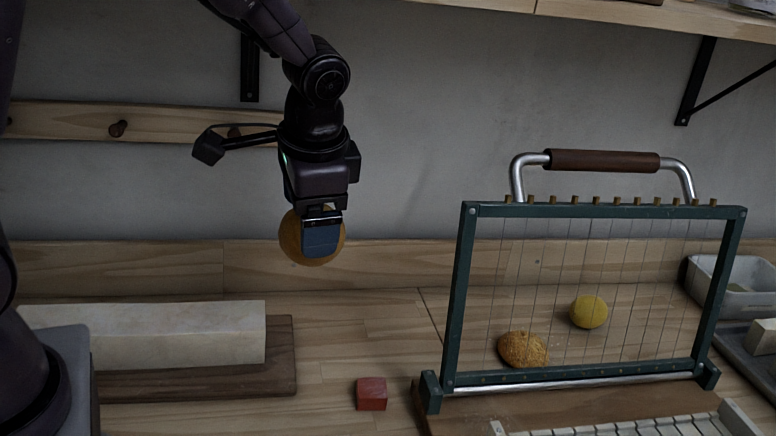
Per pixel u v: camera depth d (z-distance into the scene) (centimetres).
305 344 83.8
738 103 99.6
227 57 77.9
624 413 76.7
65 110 75.0
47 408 43.7
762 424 80.9
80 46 73.2
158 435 67.2
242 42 76.8
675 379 81.8
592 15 62.8
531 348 84.0
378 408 74.5
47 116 74.8
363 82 83.5
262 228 91.2
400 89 85.2
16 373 40.9
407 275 98.2
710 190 107.6
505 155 94.4
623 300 104.9
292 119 54.5
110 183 82.5
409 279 98.7
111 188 82.9
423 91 86.1
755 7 75.0
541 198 100.1
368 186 91.7
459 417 72.5
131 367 73.2
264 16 46.1
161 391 71.0
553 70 89.1
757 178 108.8
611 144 97.9
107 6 71.7
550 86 90.3
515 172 68.9
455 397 75.3
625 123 96.5
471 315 95.0
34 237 83.8
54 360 47.8
